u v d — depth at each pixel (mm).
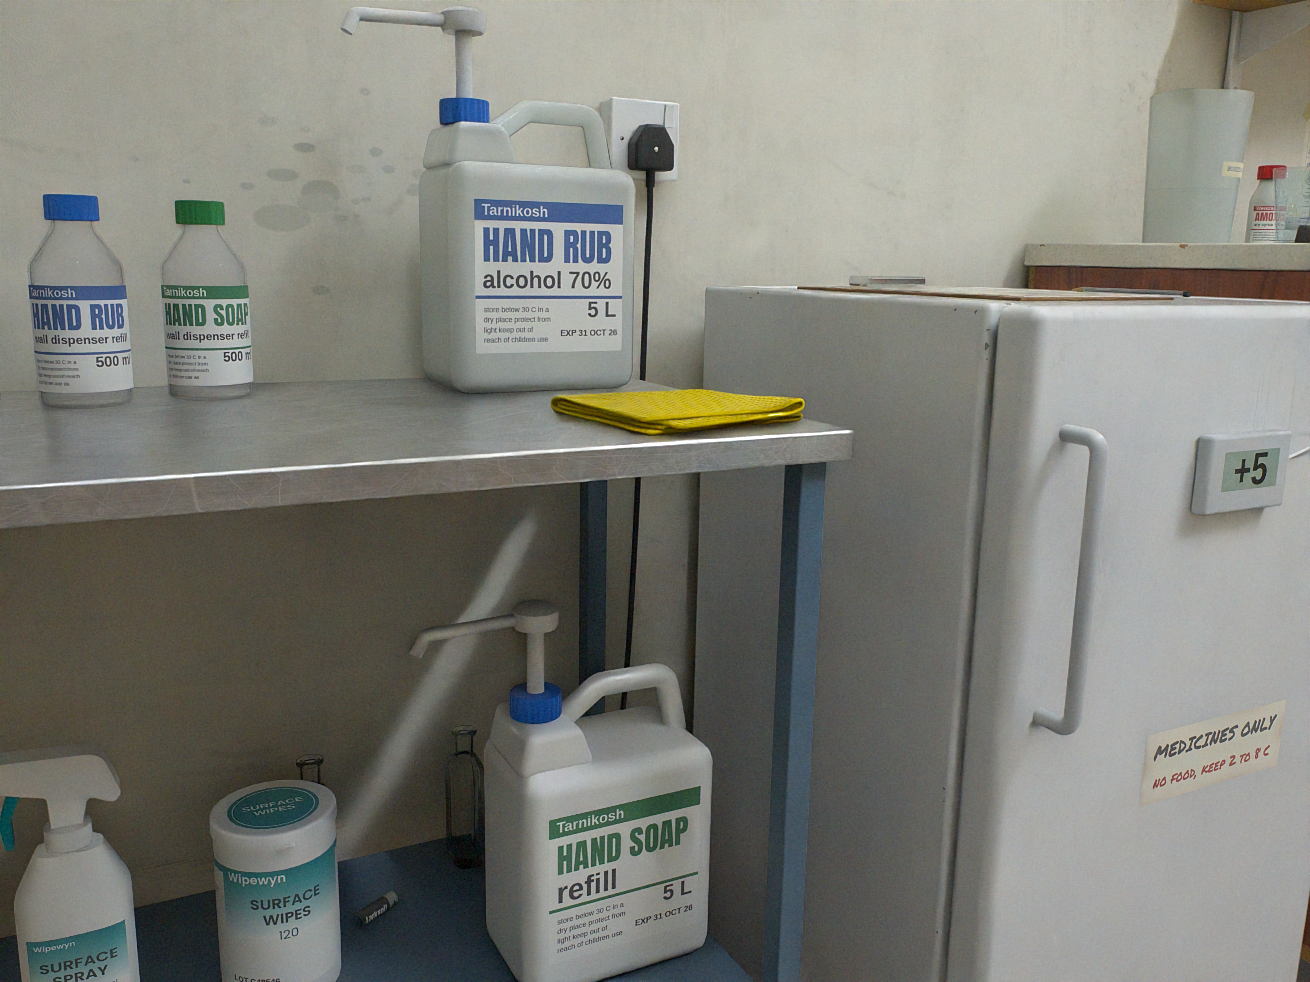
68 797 866
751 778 1280
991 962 964
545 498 1307
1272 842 1132
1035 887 972
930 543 976
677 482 1386
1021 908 968
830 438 870
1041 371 860
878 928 1086
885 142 1435
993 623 914
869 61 1400
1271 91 1756
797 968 982
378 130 1142
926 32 1432
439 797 1316
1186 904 1082
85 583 1095
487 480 745
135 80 1034
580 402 913
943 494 956
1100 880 1012
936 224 1498
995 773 929
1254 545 1025
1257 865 1127
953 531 949
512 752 976
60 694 1103
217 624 1161
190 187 1072
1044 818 960
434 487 729
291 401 980
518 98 1203
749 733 1277
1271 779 1110
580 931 989
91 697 1117
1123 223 1660
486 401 1005
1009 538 892
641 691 1420
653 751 1010
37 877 862
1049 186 1578
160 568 1124
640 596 1393
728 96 1319
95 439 767
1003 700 915
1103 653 955
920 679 1002
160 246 1069
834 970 1159
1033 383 862
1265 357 981
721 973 1038
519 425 867
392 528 1228
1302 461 1035
